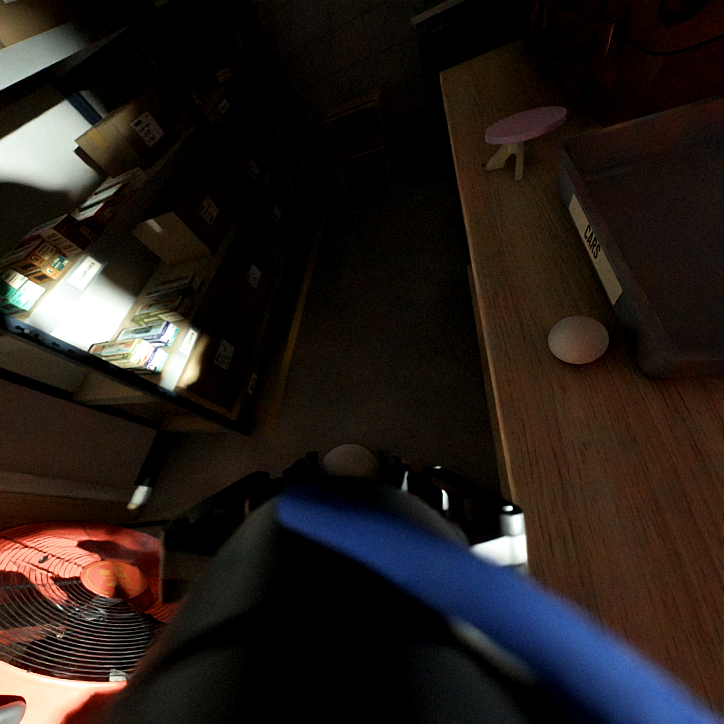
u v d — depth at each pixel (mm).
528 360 280
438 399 1173
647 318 212
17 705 460
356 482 74
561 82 507
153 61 1160
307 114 2320
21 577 858
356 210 2152
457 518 117
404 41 1923
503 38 1872
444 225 1723
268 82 2170
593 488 214
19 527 807
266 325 1616
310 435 1288
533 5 531
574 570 196
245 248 1610
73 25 888
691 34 284
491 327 313
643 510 199
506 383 276
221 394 1322
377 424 1207
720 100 301
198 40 2009
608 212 336
